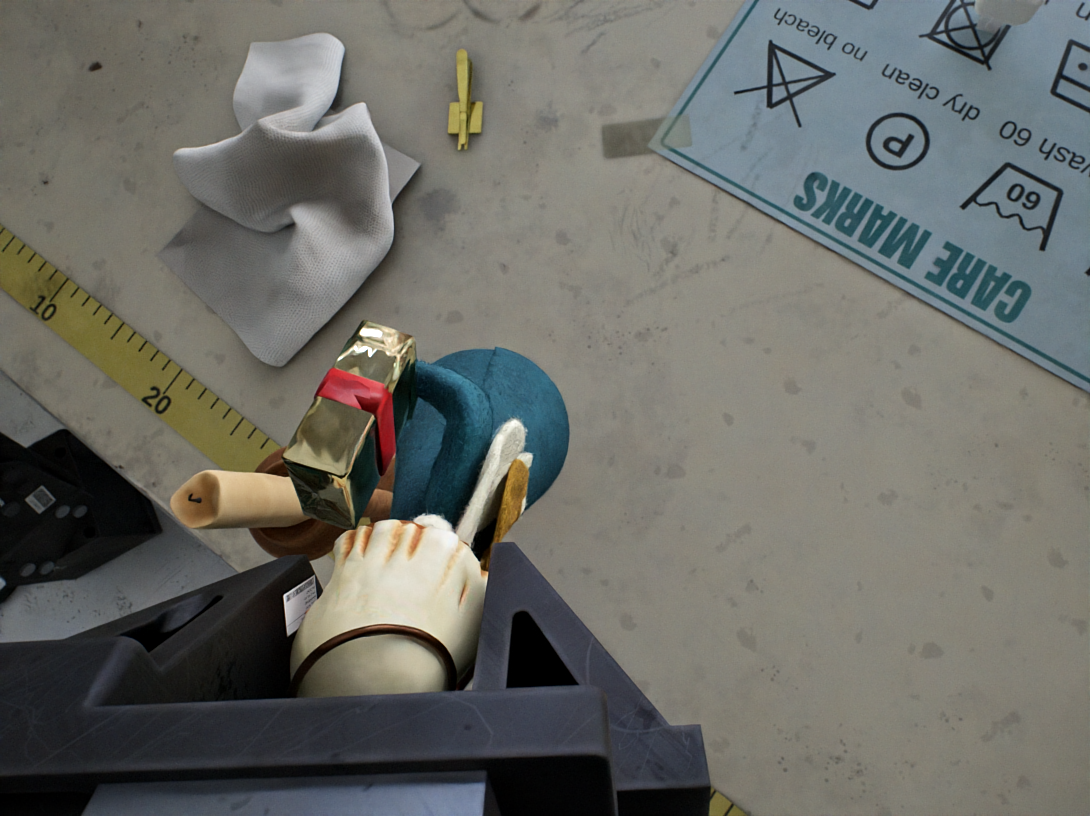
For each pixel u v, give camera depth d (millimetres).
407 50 403
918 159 357
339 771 65
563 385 362
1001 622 321
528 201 380
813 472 341
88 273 405
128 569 571
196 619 98
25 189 419
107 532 515
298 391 378
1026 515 326
